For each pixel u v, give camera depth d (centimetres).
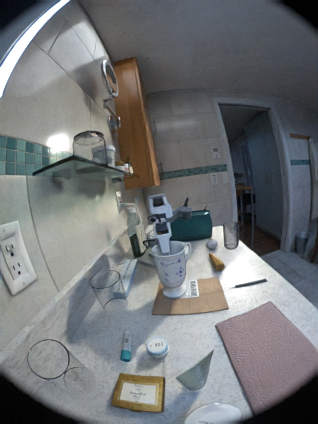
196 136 132.2
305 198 127.5
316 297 49.4
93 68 44.2
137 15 30.8
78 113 37.7
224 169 134.0
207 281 34.0
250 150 224.7
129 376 9.4
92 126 48.2
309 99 87.3
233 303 23.8
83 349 14.5
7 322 6.5
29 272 15.7
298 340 6.5
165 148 135.9
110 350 15.5
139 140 79.1
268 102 116.2
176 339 18.1
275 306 17.0
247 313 18.8
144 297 32.1
